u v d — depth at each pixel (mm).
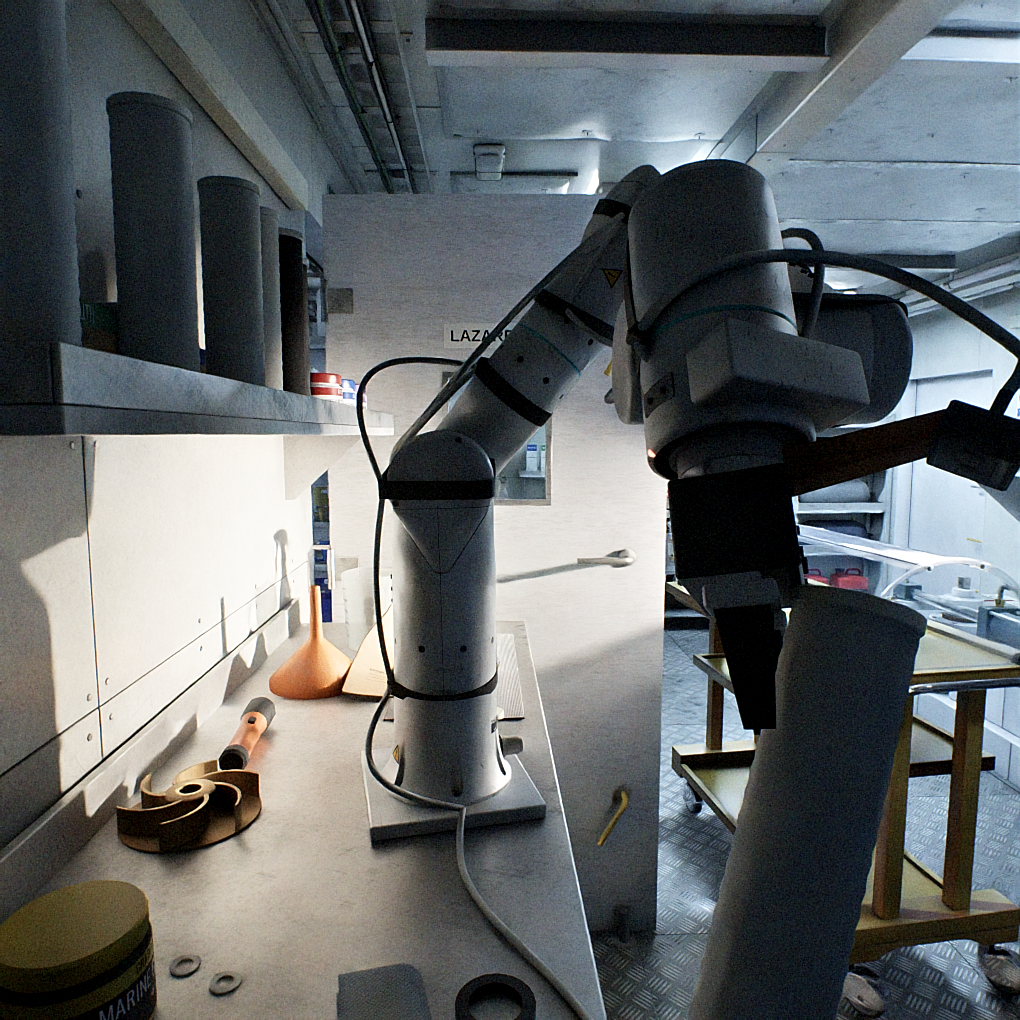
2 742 665
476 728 838
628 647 1886
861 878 332
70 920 516
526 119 1871
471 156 2198
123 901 538
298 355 977
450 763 826
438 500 786
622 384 546
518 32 1473
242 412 616
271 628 1448
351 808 847
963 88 1691
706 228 435
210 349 780
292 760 973
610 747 1914
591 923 1966
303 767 952
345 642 1530
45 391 353
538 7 1374
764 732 367
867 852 335
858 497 5251
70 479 778
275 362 886
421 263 1788
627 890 1956
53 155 414
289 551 1650
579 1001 547
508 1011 546
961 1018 1672
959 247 3128
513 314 707
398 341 1808
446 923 646
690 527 379
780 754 349
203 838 777
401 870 726
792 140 1822
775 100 1768
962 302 395
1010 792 2741
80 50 795
